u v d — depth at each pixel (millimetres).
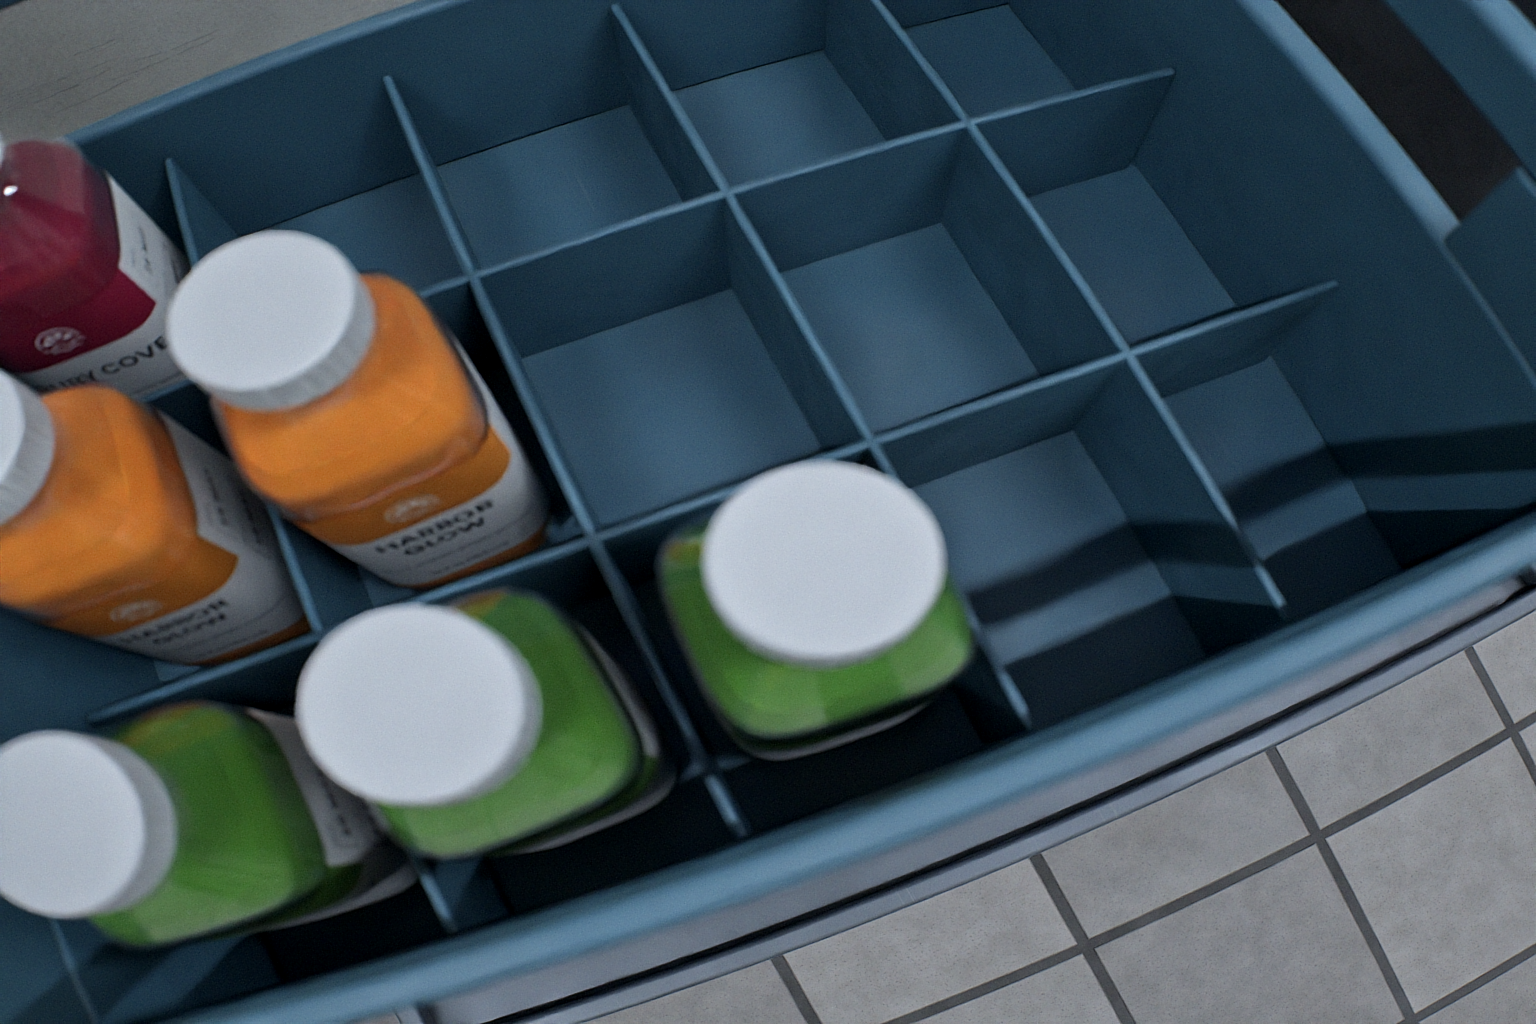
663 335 408
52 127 639
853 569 215
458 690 208
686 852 356
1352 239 328
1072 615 379
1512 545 194
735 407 400
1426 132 703
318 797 270
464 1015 523
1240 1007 662
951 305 411
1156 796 542
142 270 318
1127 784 559
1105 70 411
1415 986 663
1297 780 706
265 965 331
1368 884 684
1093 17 398
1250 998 664
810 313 410
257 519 330
